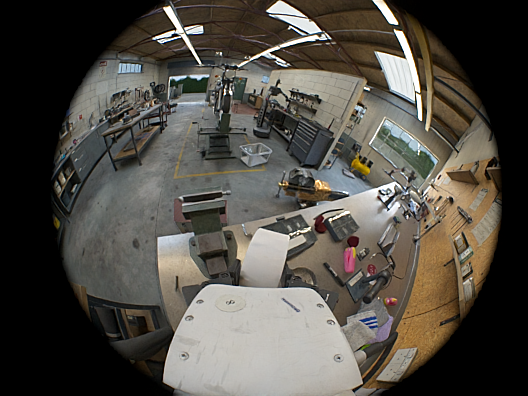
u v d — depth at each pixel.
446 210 0.504
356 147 3.868
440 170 1.533
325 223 0.598
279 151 3.133
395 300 0.286
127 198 1.014
